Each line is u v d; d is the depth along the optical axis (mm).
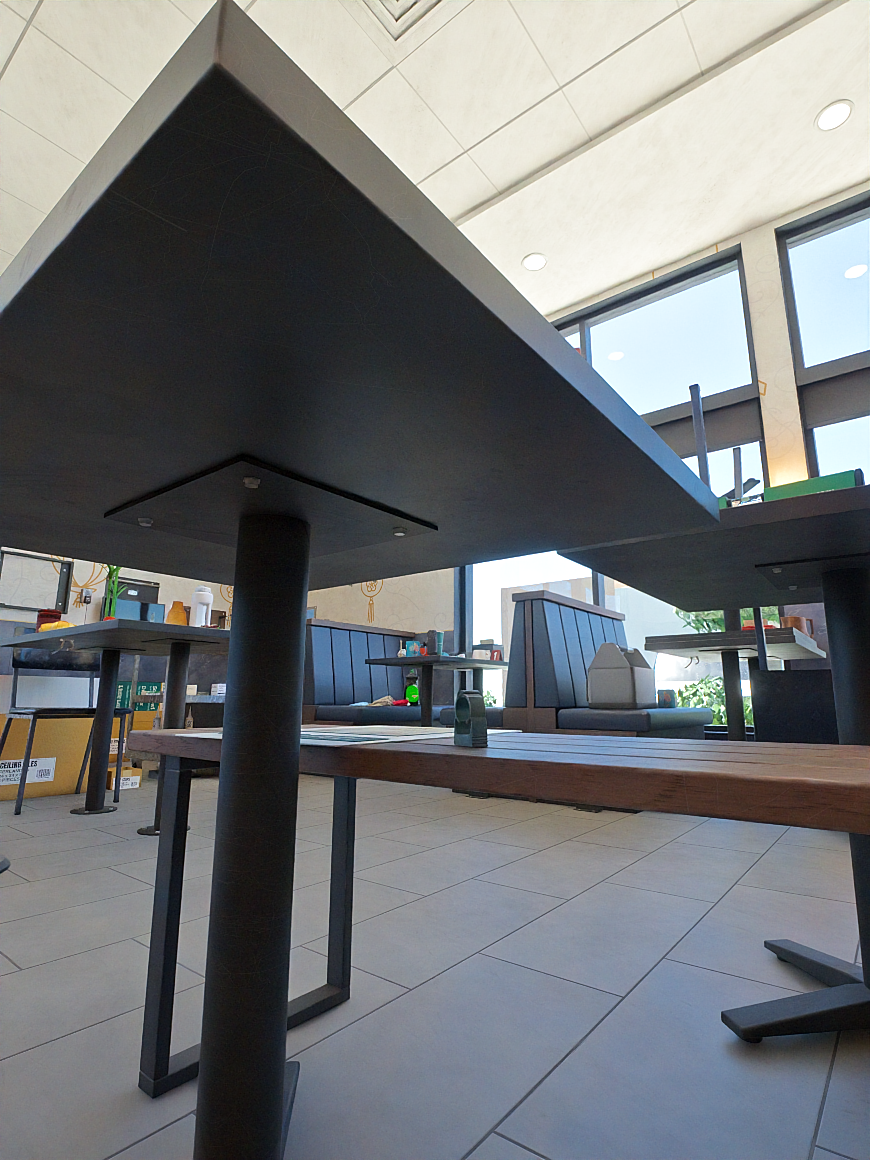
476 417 408
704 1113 714
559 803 2888
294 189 225
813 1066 805
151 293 283
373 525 644
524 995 1010
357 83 3028
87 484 537
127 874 1696
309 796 3114
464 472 507
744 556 976
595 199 3679
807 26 2696
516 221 3856
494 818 2552
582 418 409
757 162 3406
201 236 248
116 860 1842
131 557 814
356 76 2993
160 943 777
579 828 2353
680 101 3059
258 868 539
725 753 542
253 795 550
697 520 639
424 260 262
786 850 1994
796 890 1569
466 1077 786
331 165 217
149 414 405
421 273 270
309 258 261
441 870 1764
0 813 2565
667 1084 770
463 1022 924
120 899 1482
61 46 2836
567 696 3046
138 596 5190
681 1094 750
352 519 623
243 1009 513
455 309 295
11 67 2929
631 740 724
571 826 2390
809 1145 658
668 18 2718
